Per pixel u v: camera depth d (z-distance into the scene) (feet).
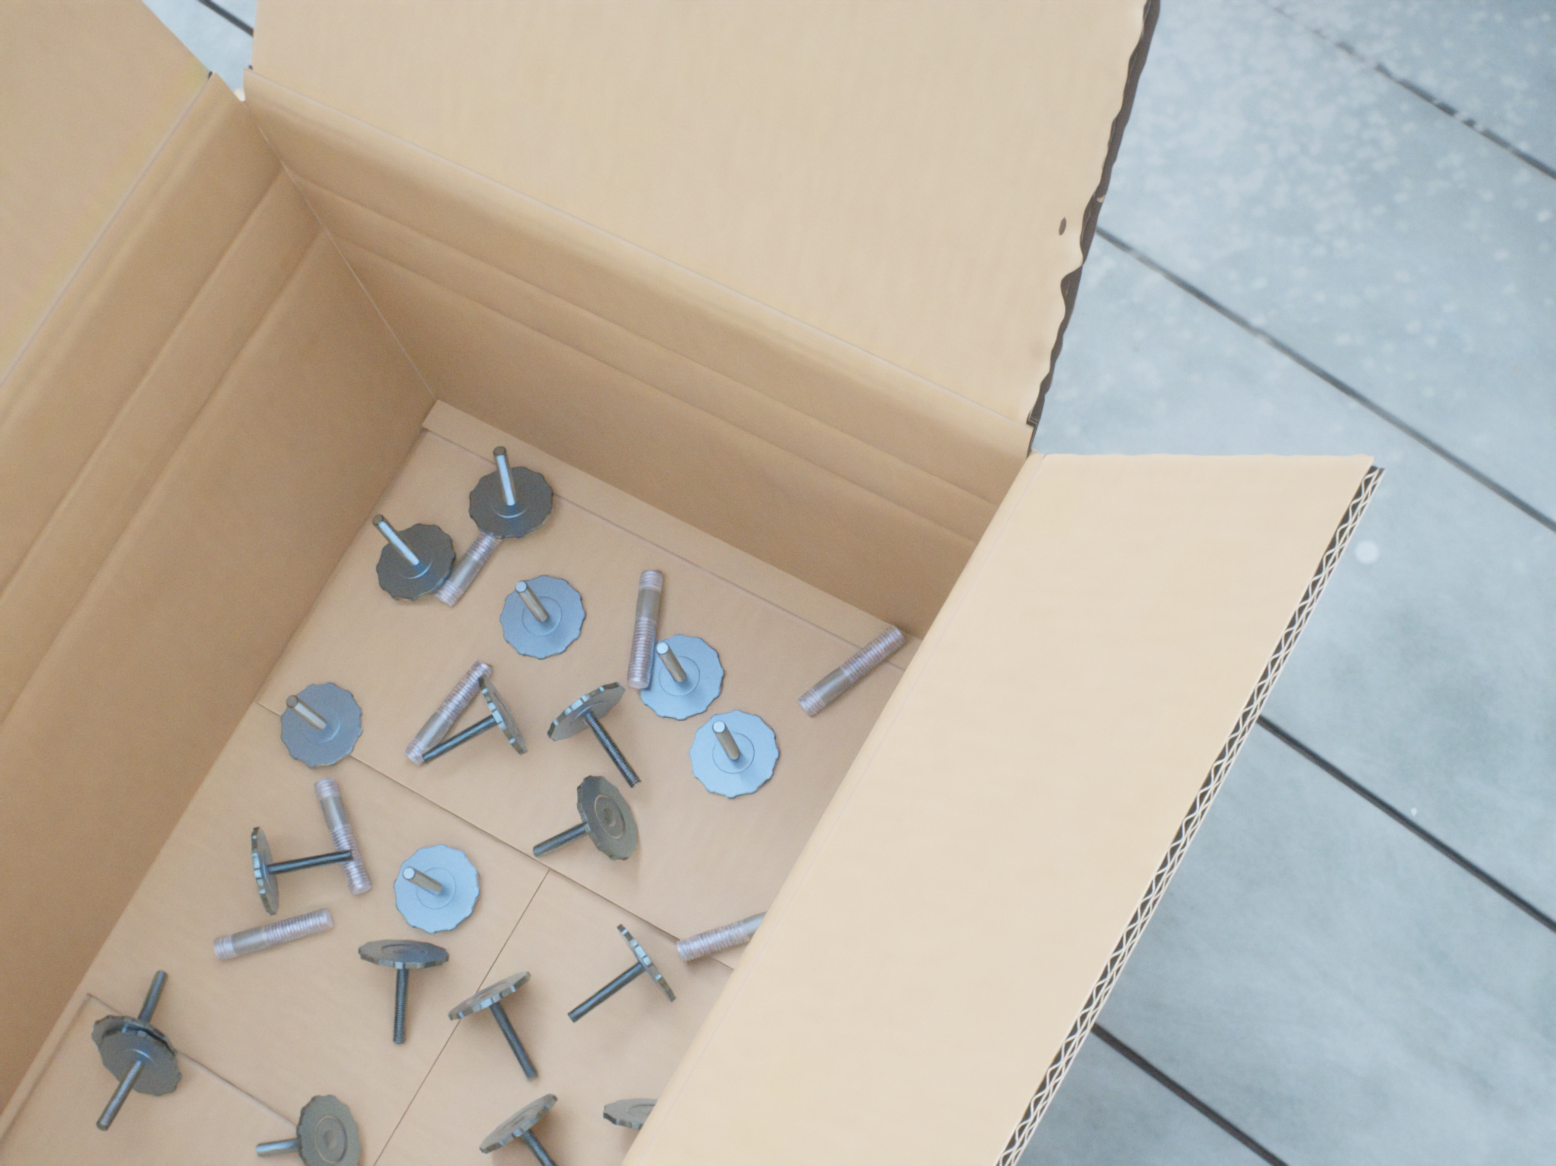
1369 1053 3.340
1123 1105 3.366
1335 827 3.447
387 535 3.628
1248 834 3.462
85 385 2.972
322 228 3.299
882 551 3.286
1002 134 2.517
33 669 3.145
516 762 3.608
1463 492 3.576
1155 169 3.811
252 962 3.586
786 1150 2.277
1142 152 3.823
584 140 2.771
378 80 2.871
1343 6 3.859
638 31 2.668
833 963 2.395
